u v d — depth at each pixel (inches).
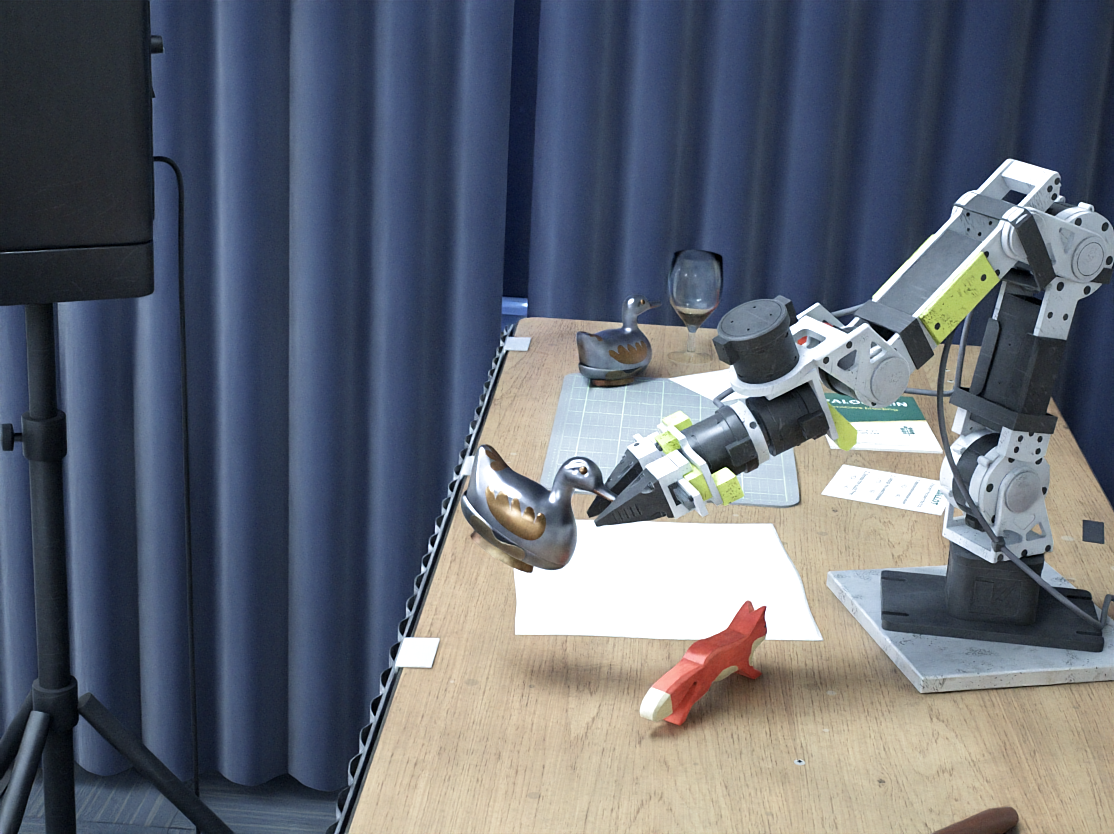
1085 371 124.98
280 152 124.18
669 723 66.98
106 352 128.17
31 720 101.61
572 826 60.24
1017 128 120.43
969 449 72.59
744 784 63.23
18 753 101.21
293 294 127.30
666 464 65.37
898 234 121.73
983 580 73.17
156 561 132.78
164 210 124.40
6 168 88.47
